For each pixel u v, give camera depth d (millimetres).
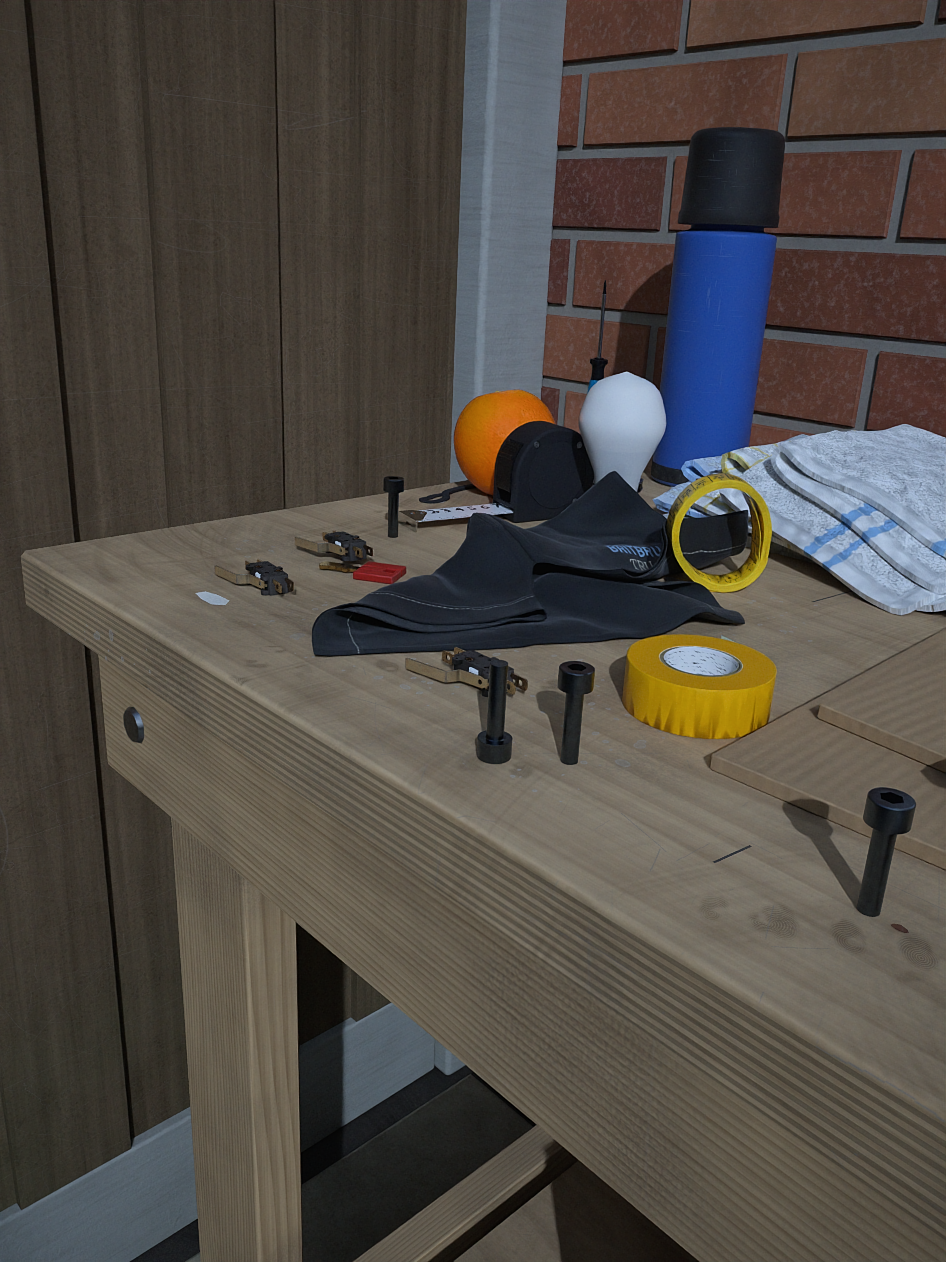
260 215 879
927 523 603
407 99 943
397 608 513
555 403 1120
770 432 939
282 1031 669
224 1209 745
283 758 430
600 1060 351
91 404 838
